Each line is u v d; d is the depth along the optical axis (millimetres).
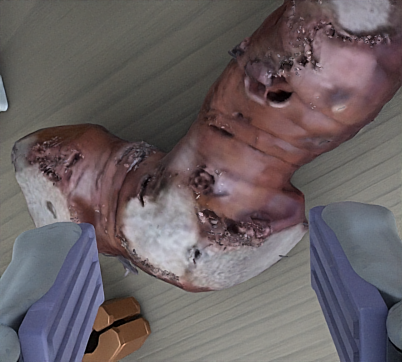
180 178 187
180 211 189
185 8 222
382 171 193
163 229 190
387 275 92
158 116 230
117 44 237
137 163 201
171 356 232
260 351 215
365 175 195
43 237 115
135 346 232
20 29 259
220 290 221
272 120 172
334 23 161
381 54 162
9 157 266
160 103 229
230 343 220
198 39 221
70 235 116
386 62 163
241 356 219
